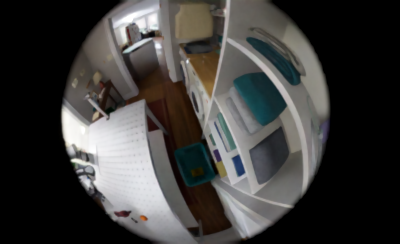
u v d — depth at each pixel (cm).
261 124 27.6
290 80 12.1
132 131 56.9
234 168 62.6
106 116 57.0
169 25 84.5
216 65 89.3
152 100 176.9
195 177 115.8
